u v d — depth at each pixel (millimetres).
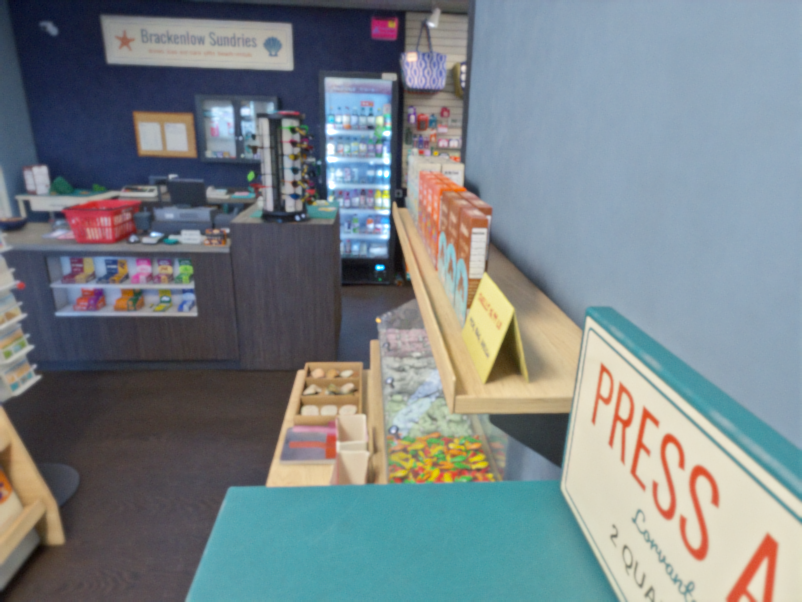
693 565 303
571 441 484
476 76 1458
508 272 998
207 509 2392
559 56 828
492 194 1266
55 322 3481
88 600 1926
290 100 5664
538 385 563
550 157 867
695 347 483
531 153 967
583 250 733
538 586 408
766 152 398
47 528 2142
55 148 5654
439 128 5768
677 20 513
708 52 466
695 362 483
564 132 806
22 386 2242
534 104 951
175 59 5440
